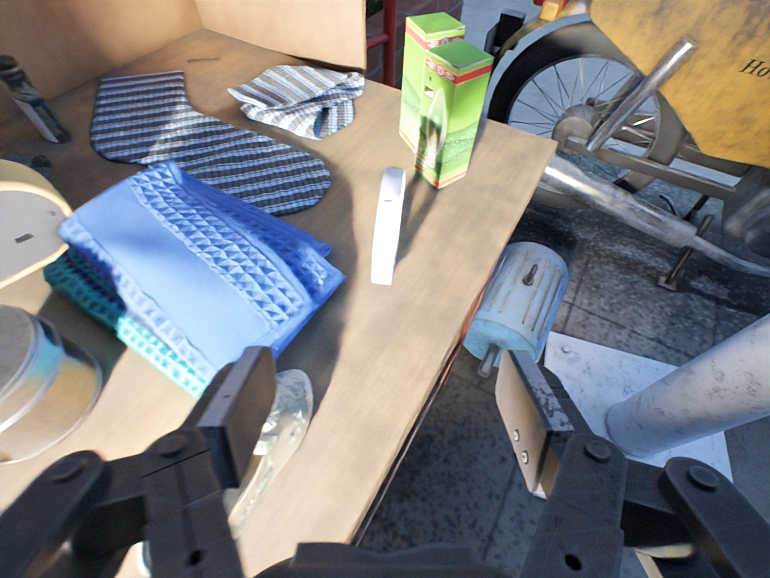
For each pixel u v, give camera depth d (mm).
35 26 388
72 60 426
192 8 516
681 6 782
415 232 328
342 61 468
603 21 861
